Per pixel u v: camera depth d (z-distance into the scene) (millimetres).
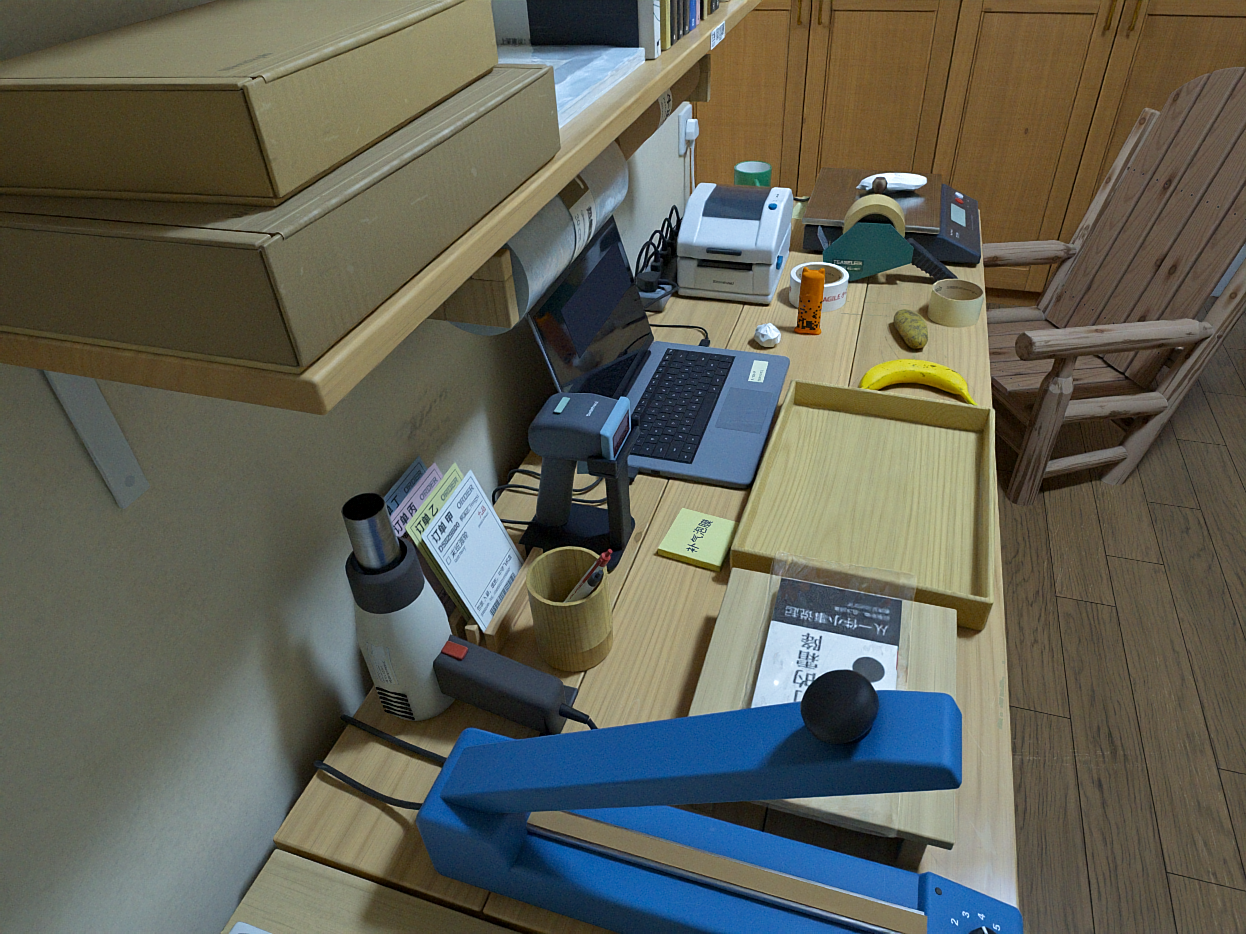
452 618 835
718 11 995
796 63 2673
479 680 730
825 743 442
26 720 496
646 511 1003
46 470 485
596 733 561
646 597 890
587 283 1108
